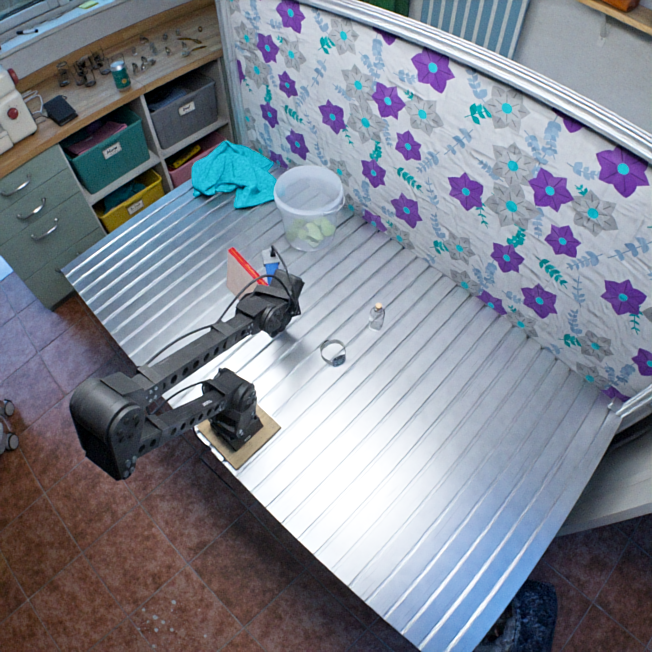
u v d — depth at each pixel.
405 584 0.878
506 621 1.299
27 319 2.147
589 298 0.954
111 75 1.760
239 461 1.005
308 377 1.134
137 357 1.159
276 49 1.147
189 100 1.981
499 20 1.278
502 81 0.770
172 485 1.737
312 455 1.031
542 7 1.213
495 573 0.883
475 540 0.934
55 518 1.639
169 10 2.020
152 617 1.463
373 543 0.926
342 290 1.270
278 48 1.139
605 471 1.425
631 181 0.707
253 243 1.361
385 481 1.010
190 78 2.152
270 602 1.513
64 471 1.746
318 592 1.532
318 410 1.088
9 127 1.442
